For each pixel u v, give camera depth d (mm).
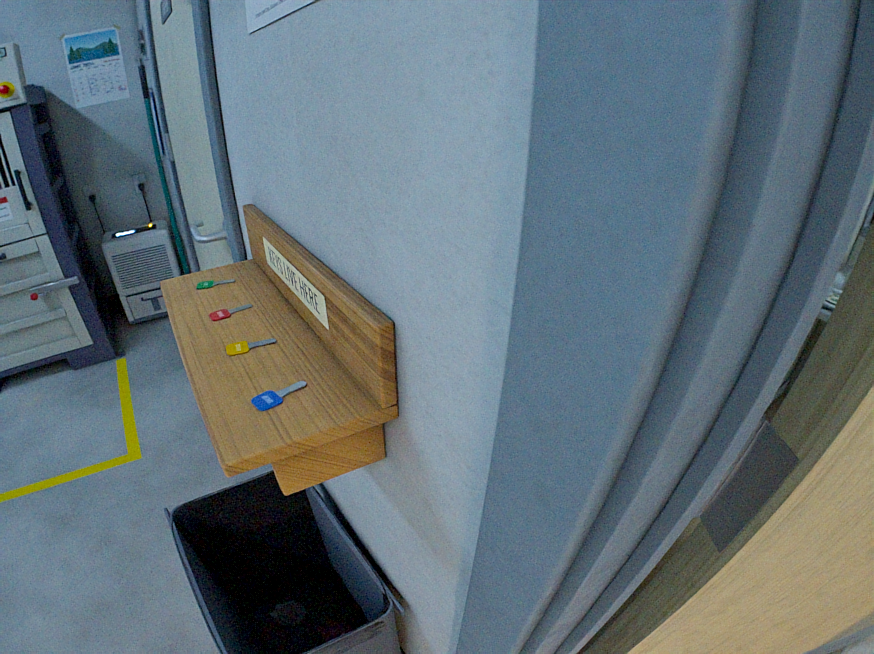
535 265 182
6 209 1566
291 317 524
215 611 710
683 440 184
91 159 2120
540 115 150
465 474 338
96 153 2118
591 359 173
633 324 150
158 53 1275
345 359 433
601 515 220
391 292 339
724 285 132
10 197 1553
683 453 197
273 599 1163
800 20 82
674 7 96
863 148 111
